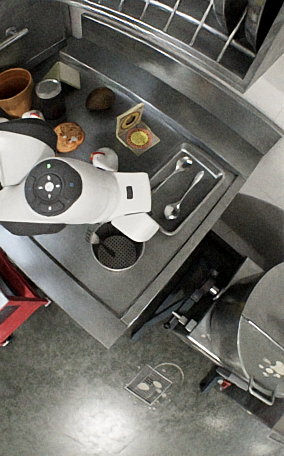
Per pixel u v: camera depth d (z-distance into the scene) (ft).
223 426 4.329
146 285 2.289
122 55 2.840
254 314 2.176
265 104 2.200
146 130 2.683
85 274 2.277
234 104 2.392
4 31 2.087
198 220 2.477
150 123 2.726
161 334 4.830
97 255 2.284
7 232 2.273
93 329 2.115
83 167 1.085
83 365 4.564
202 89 2.521
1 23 1.970
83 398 4.374
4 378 4.329
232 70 1.157
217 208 2.476
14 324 4.008
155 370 4.633
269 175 2.910
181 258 2.328
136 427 4.264
